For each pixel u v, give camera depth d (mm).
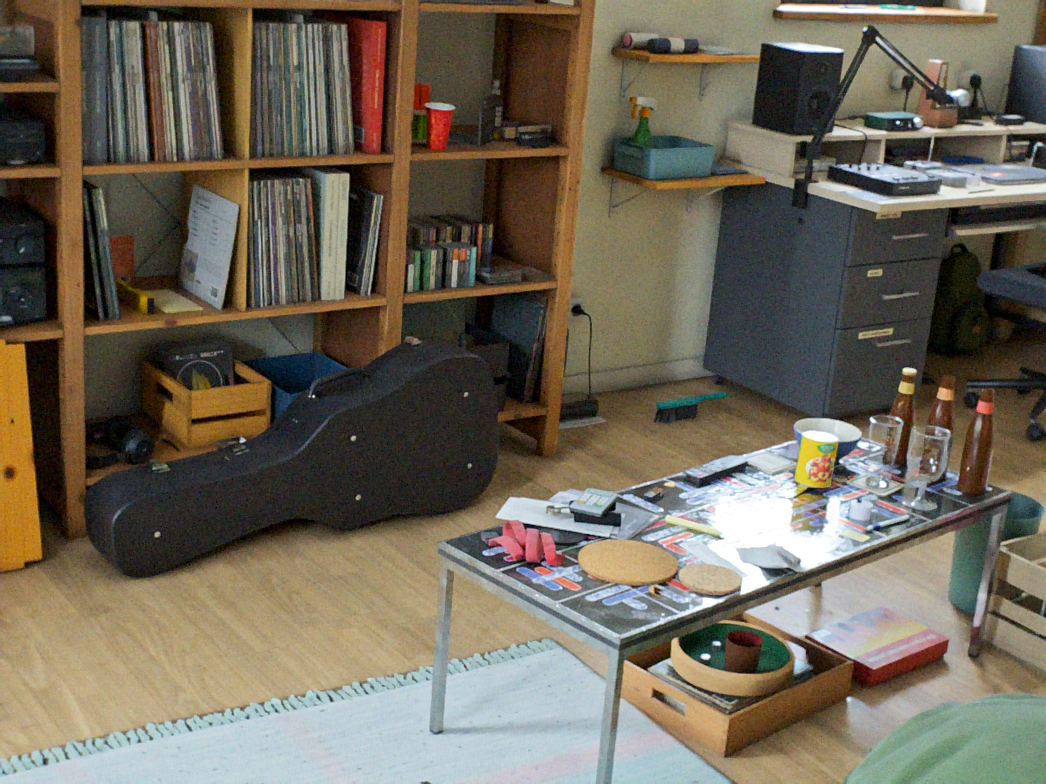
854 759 3055
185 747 2905
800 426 3539
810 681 3166
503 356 4362
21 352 3514
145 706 3043
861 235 4721
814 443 3289
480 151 4088
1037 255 6259
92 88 3485
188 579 3587
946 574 3940
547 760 2958
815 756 3055
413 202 4520
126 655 3229
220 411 3977
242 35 3658
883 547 3090
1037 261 6271
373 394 3830
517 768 2923
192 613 3429
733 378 5205
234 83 3723
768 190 4968
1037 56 5555
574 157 4260
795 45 4921
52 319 3651
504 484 4295
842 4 5506
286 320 4397
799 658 3358
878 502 3276
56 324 3616
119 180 3999
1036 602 3697
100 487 3582
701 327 5321
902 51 5479
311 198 3966
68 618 3363
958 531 3721
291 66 3743
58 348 3693
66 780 2774
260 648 3301
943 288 5810
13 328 3561
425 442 3944
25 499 3555
